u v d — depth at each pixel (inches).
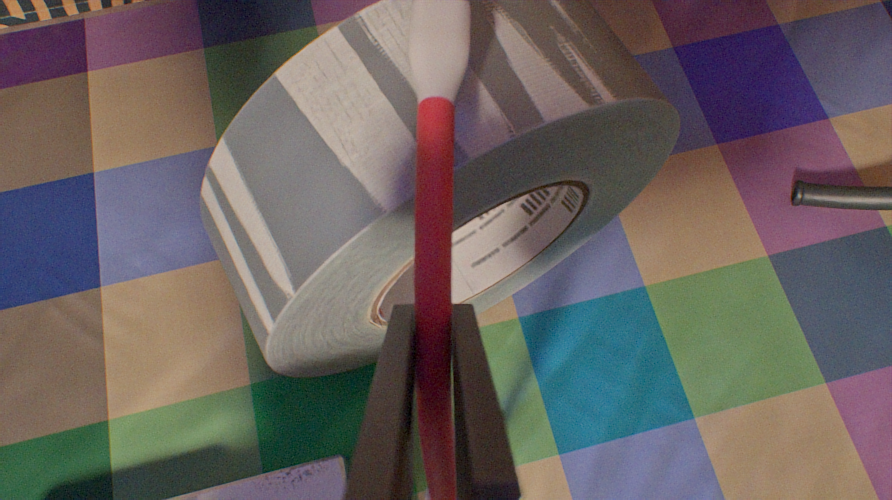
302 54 5.91
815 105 12.24
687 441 10.06
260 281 6.24
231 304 10.86
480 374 3.53
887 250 11.19
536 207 9.17
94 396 10.32
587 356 10.54
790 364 10.49
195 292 10.94
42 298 10.91
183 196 11.58
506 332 10.69
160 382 10.40
